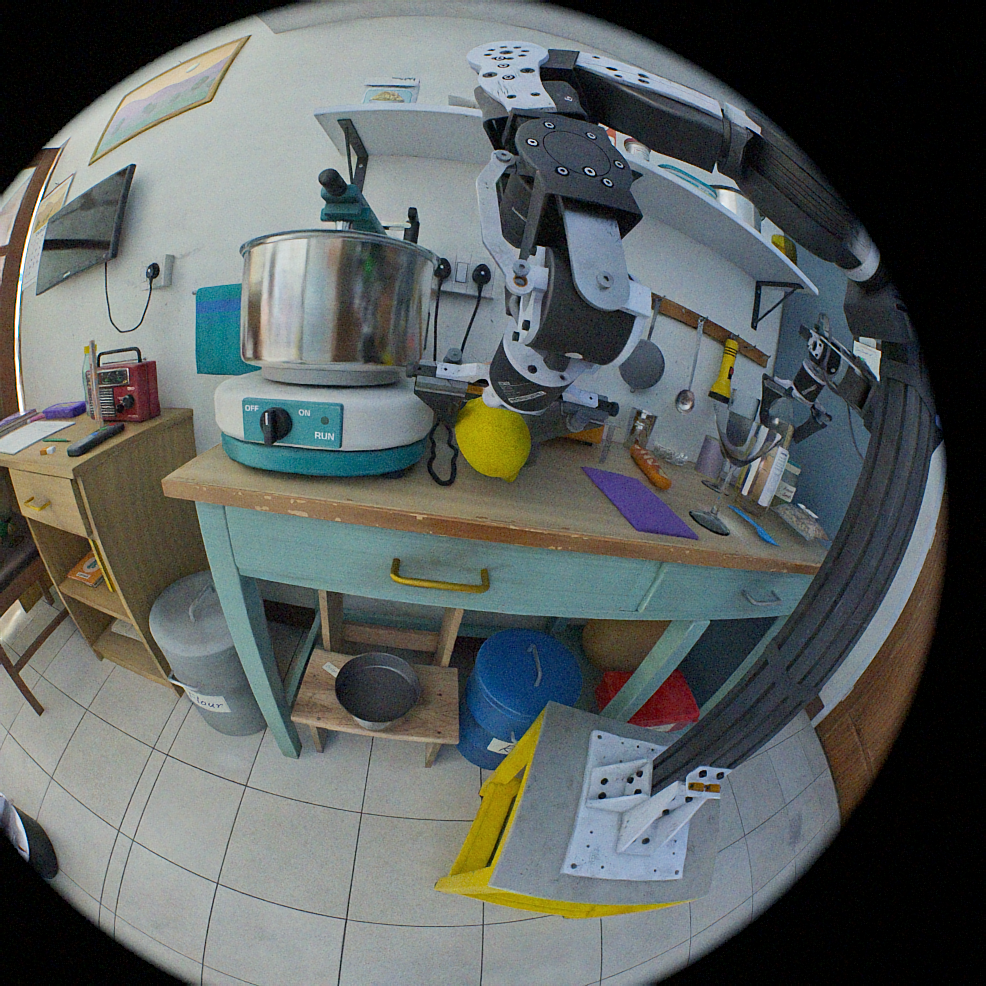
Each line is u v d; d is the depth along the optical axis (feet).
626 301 0.392
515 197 0.452
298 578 1.376
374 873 1.635
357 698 2.280
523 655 2.463
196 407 2.561
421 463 1.448
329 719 2.092
